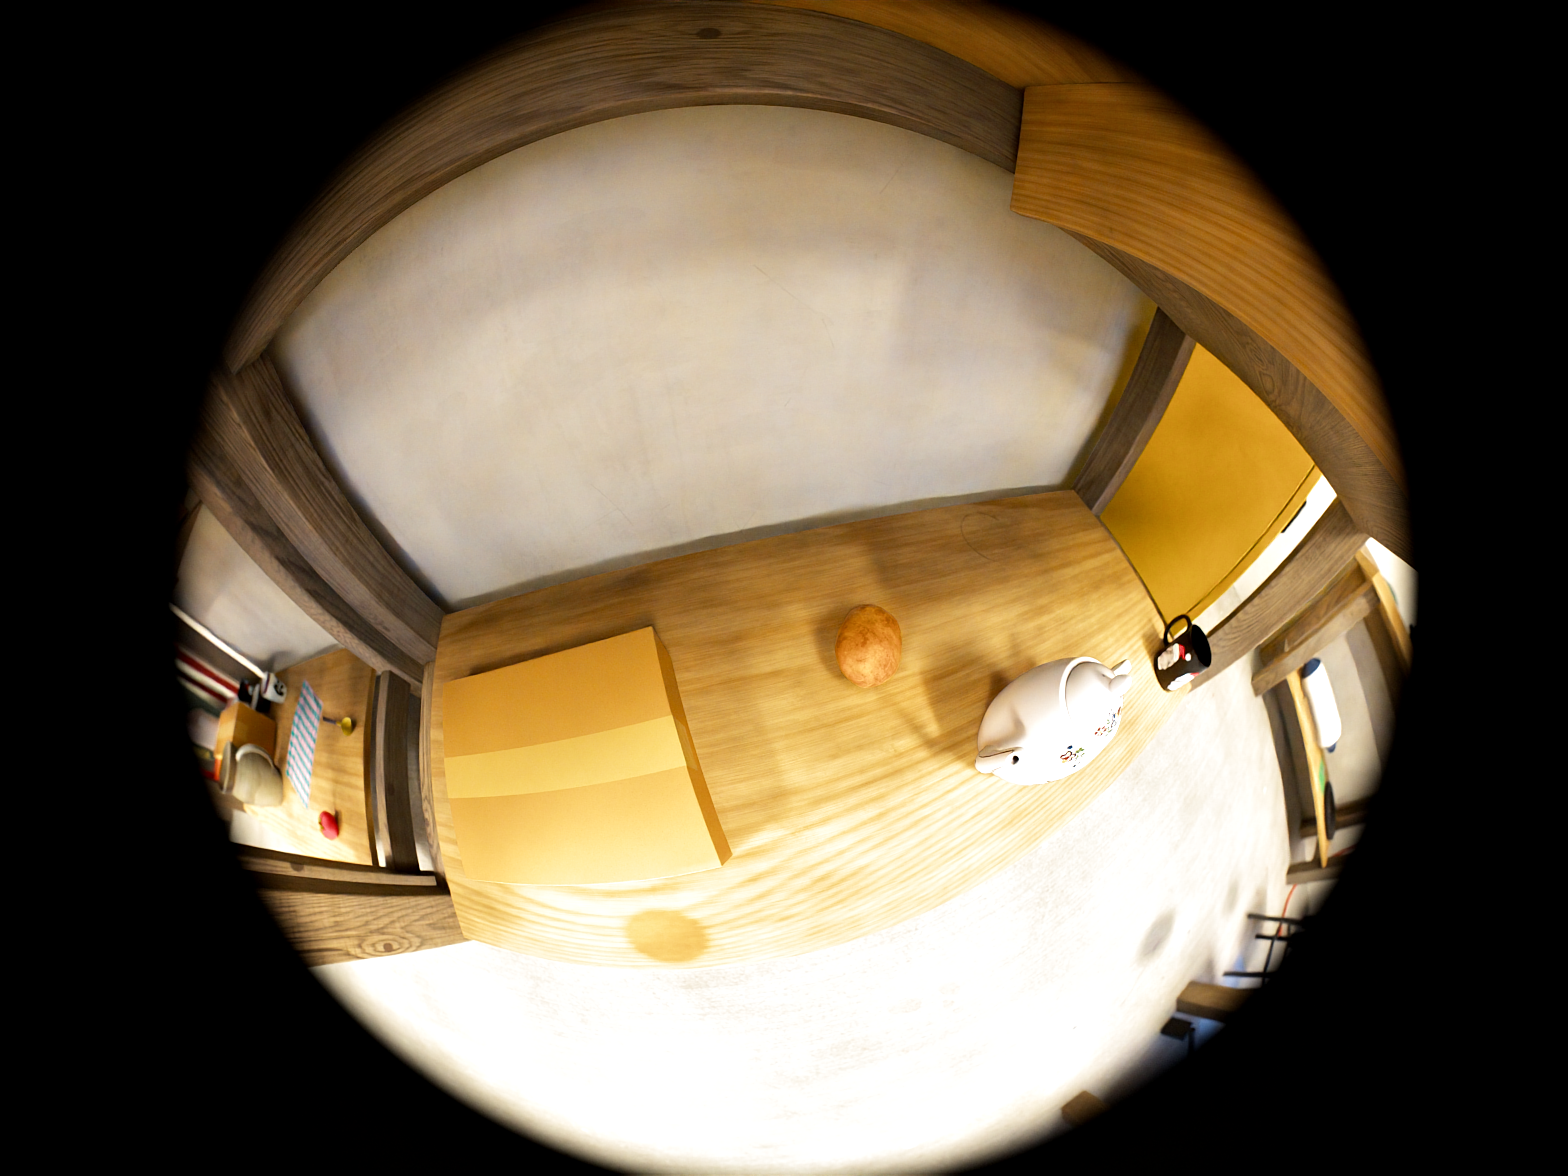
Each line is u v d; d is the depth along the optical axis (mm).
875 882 285
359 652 301
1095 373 445
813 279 287
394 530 307
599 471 405
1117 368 435
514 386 272
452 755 246
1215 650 333
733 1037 226
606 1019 205
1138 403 420
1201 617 739
